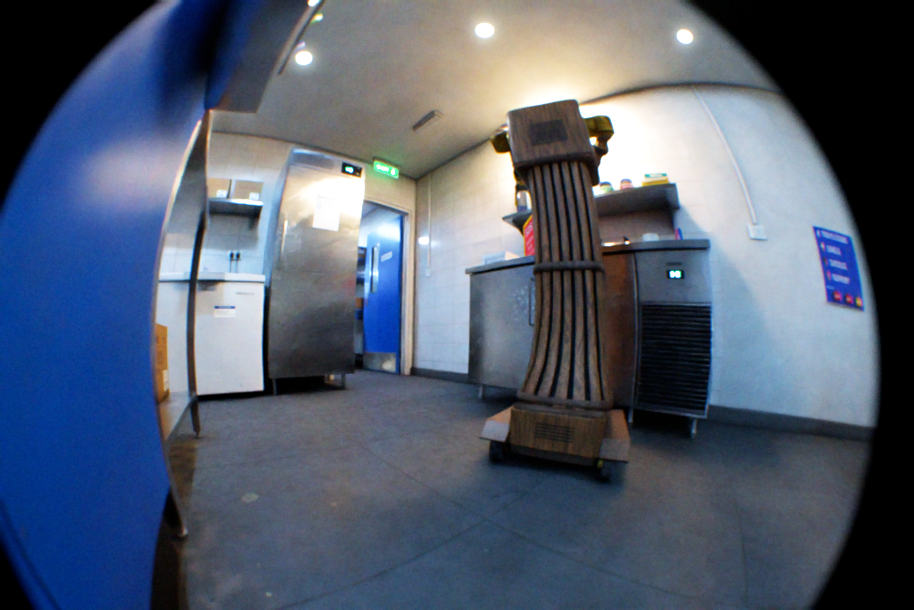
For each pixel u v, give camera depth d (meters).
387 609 0.310
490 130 2.084
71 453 0.074
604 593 0.290
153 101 0.081
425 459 0.902
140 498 0.184
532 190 0.857
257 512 0.514
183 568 0.280
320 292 1.957
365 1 0.573
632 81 0.896
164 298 1.256
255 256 2.163
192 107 0.187
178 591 0.227
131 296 0.204
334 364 2.089
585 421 0.687
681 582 0.241
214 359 1.536
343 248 2.026
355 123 1.991
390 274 3.468
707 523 0.353
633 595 0.263
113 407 0.159
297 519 0.518
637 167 1.260
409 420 1.382
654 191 1.054
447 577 0.384
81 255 0.080
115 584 0.069
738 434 0.800
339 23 0.747
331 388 2.282
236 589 0.285
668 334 0.929
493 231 2.374
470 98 1.646
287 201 1.680
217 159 1.683
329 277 1.987
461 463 0.870
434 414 1.512
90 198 0.067
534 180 0.849
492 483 0.728
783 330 0.642
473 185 2.489
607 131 0.689
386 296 3.558
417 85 1.510
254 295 1.671
